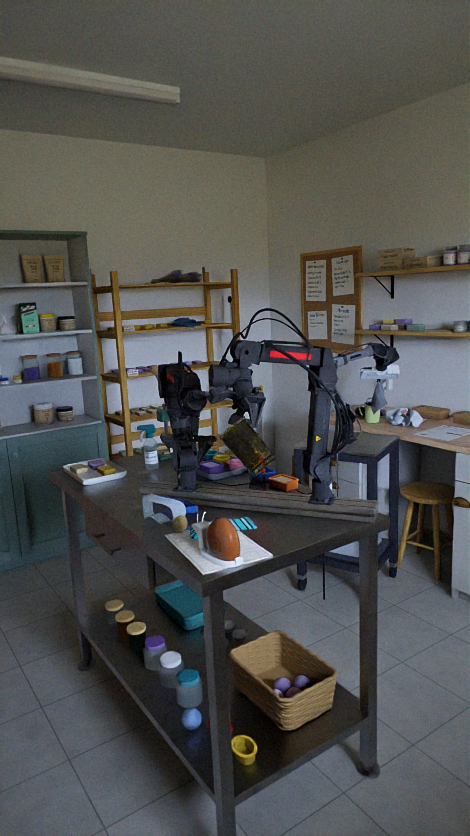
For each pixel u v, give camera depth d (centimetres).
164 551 155.3
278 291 450.4
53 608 302.1
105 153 372.1
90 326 353.4
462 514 277.6
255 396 151.2
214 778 155.6
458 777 186.0
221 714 149.2
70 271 367.5
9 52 236.3
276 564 149.3
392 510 307.9
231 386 160.5
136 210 389.2
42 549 352.3
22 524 343.2
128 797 184.5
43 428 348.6
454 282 321.9
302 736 176.8
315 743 173.8
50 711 225.4
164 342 415.3
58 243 362.1
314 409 167.6
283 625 276.3
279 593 306.1
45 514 350.9
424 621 273.9
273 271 451.6
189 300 421.4
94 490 209.1
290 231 428.0
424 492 315.6
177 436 174.0
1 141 337.7
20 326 349.7
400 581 312.4
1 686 241.8
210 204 419.3
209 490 190.1
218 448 448.7
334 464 345.1
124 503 194.0
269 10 212.0
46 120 325.0
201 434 444.3
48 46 232.6
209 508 185.5
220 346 442.0
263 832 170.2
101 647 227.7
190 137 373.2
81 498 205.2
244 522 171.7
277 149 414.9
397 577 316.9
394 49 251.9
